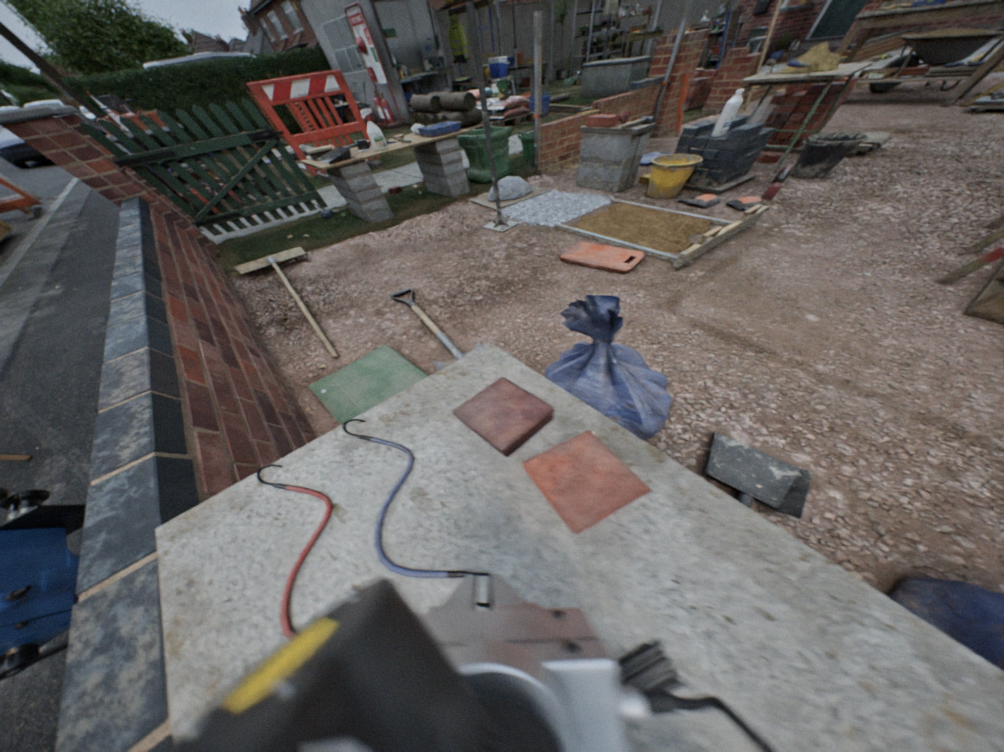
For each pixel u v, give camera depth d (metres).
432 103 4.093
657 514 0.320
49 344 1.632
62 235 3.102
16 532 0.605
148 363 0.649
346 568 0.317
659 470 0.351
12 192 5.436
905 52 5.159
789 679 0.232
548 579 0.292
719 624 0.257
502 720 0.088
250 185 2.262
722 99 3.574
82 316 1.816
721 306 1.259
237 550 0.341
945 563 0.632
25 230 3.415
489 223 2.095
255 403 0.882
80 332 1.686
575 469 0.306
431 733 0.061
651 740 0.220
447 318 1.407
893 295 1.196
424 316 1.380
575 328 0.621
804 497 0.708
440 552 0.318
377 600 0.077
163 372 0.662
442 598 0.290
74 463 1.057
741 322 1.182
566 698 0.112
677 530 0.308
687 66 2.742
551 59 8.718
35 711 0.624
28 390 1.374
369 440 0.418
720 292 1.325
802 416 0.890
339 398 1.065
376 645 0.067
